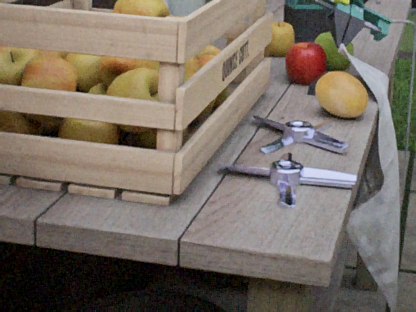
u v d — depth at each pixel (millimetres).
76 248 889
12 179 979
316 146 1151
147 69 1006
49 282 1746
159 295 1444
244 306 1880
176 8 1808
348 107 1249
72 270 1851
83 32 927
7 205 922
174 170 931
